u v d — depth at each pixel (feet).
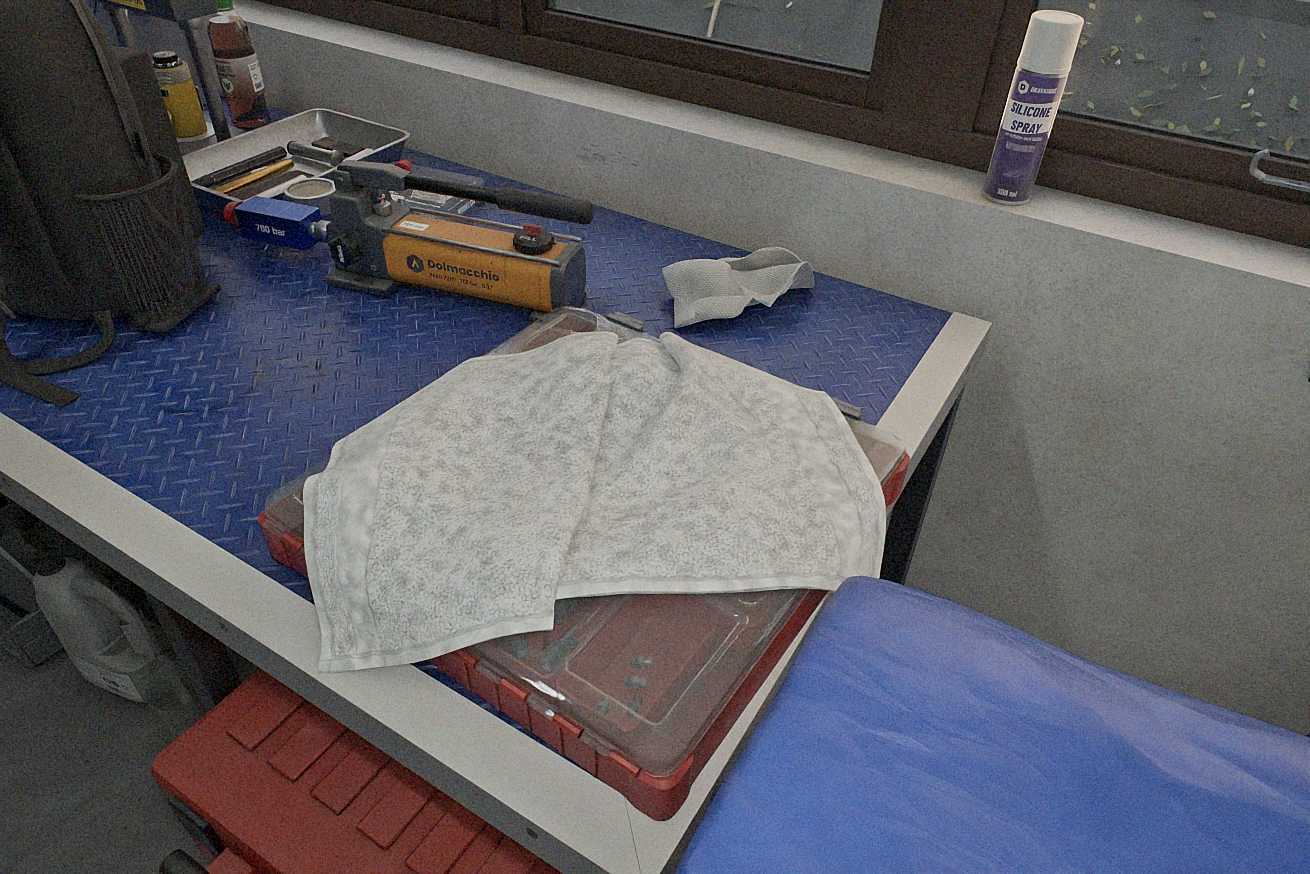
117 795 4.792
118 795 4.792
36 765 4.913
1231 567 3.699
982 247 3.534
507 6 4.520
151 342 3.270
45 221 3.016
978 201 3.471
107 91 2.968
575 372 2.607
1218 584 3.772
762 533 2.248
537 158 4.524
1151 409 3.521
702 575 2.127
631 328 3.078
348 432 2.898
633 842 1.864
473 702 2.122
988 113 3.605
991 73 3.519
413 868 2.944
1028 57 3.150
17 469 2.706
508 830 2.000
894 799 1.431
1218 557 3.706
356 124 4.701
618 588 2.054
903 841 1.387
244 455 2.794
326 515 2.220
